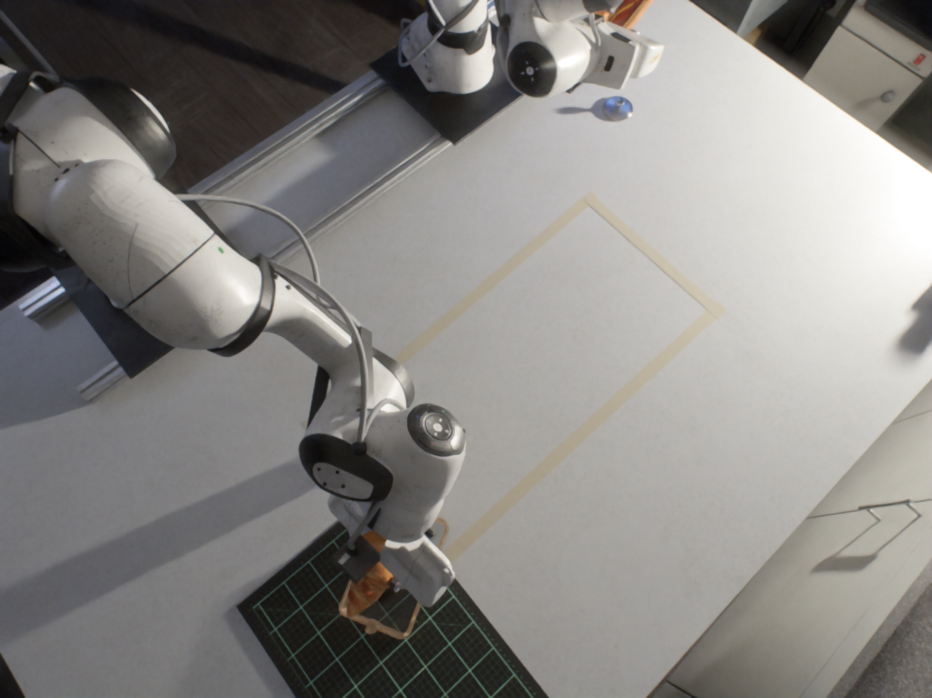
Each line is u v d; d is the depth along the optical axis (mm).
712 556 989
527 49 745
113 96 554
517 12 749
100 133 547
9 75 570
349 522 800
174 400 1081
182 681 924
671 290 1160
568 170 1258
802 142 1284
